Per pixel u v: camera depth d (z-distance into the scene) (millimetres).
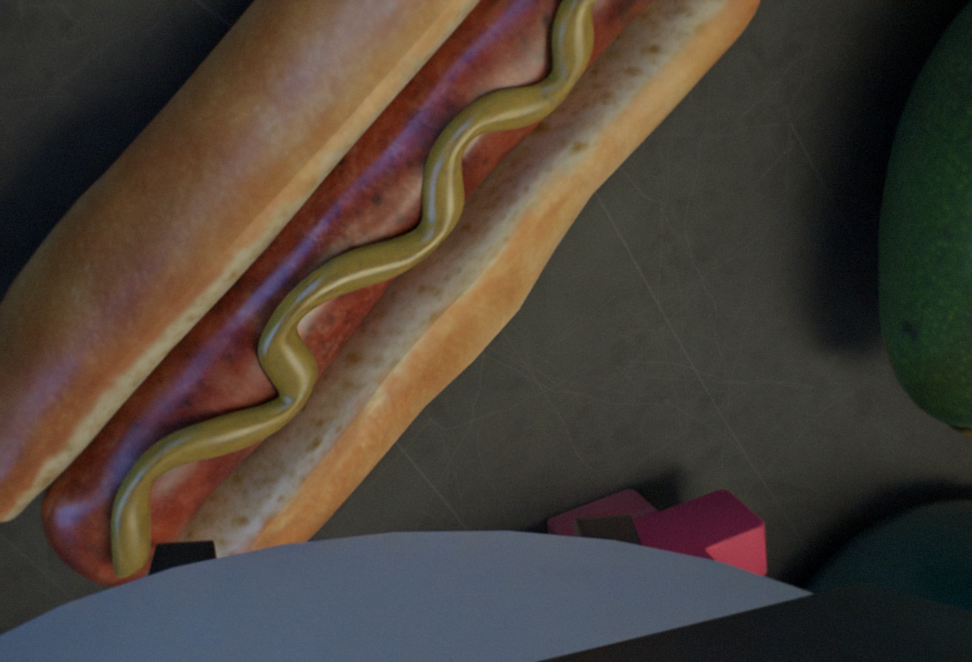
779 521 335
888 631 59
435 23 204
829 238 306
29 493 210
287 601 65
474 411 288
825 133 294
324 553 70
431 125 212
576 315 288
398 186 212
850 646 55
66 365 207
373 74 204
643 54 221
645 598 66
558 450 300
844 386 325
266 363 210
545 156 221
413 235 212
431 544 71
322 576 67
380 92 204
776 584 74
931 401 285
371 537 73
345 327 218
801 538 340
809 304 311
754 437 321
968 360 272
